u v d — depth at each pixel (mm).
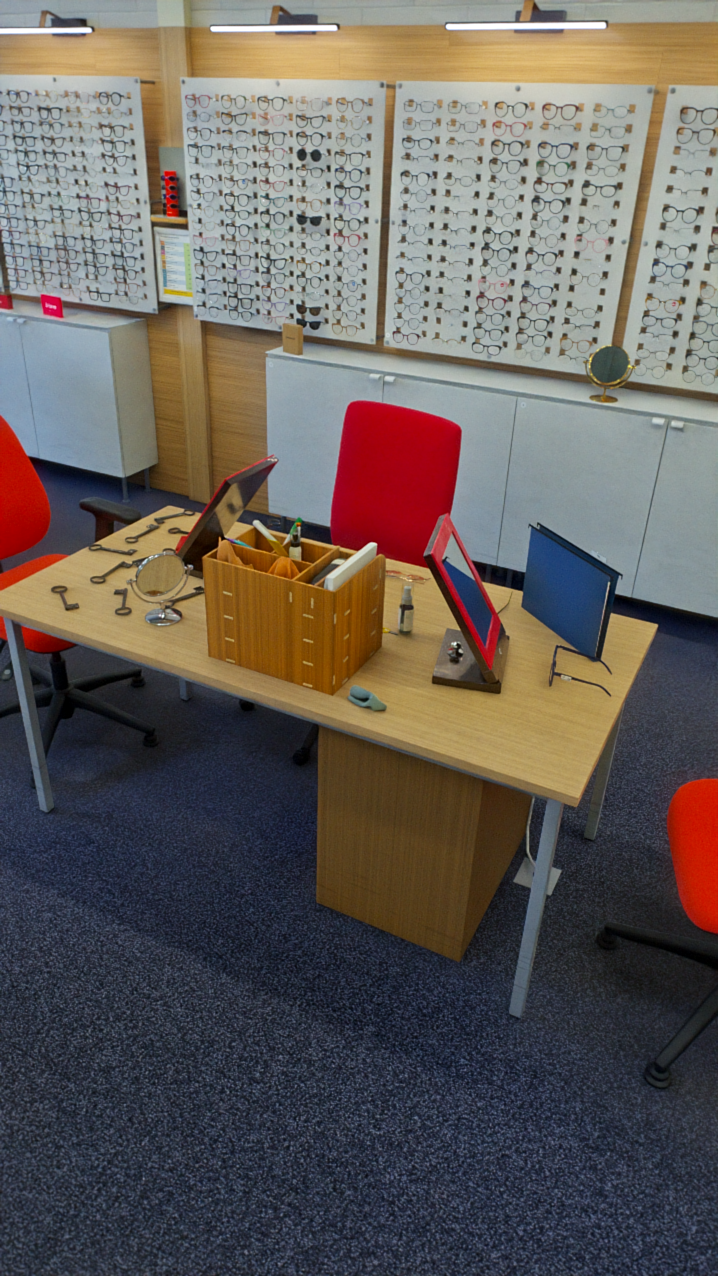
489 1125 1897
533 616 2354
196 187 4028
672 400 3522
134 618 2275
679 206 3192
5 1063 1984
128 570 2514
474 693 2024
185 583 2275
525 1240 1703
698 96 3025
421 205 3605
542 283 3522
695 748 3095
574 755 1834
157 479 5061
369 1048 2046
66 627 2223
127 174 4160
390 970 2238
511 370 3852
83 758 2935
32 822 2662
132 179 4160
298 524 2108
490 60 3371
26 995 2139
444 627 2287
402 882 2229
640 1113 1932
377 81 3476
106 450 4738
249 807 2752
